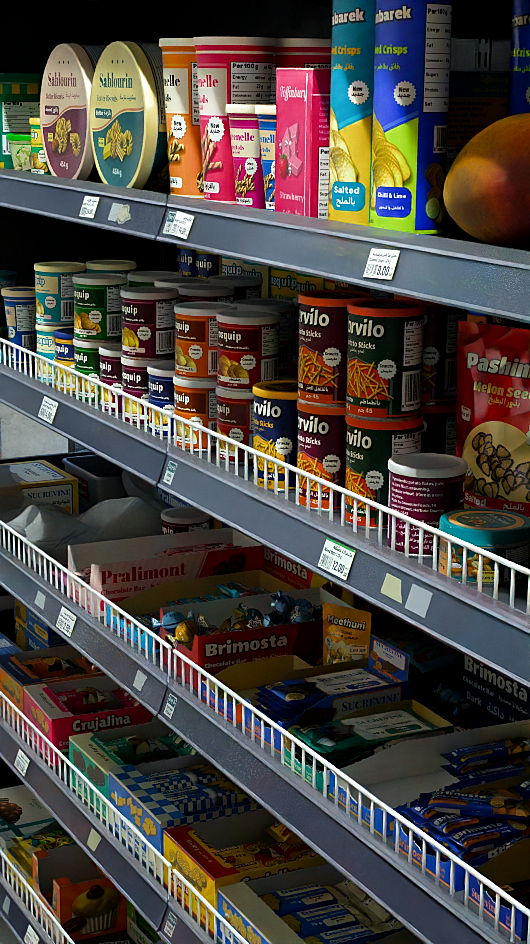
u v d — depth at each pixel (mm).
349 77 1588
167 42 1938
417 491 1569
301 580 2382
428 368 1727
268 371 1940
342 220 1621
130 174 2071
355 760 1792
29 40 2865
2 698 2797
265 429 1822
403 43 1508
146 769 2379
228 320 1924
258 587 2407
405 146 1528
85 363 2302
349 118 1596
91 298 2277
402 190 1537
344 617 2061
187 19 2859
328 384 1717
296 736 1846
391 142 1532
